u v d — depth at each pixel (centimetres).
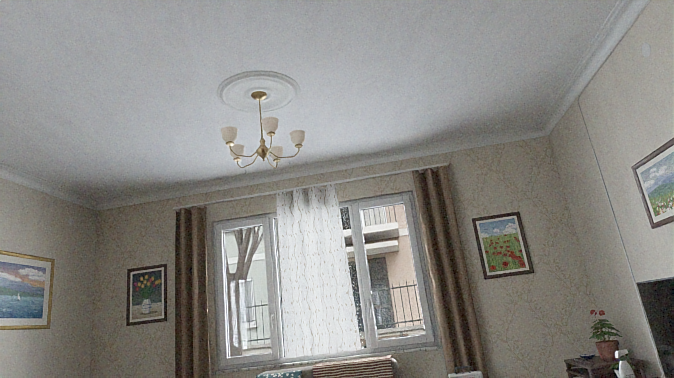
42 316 410.3
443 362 408.1
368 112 374.3
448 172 458.2
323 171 479.9
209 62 280.8
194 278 454.5
